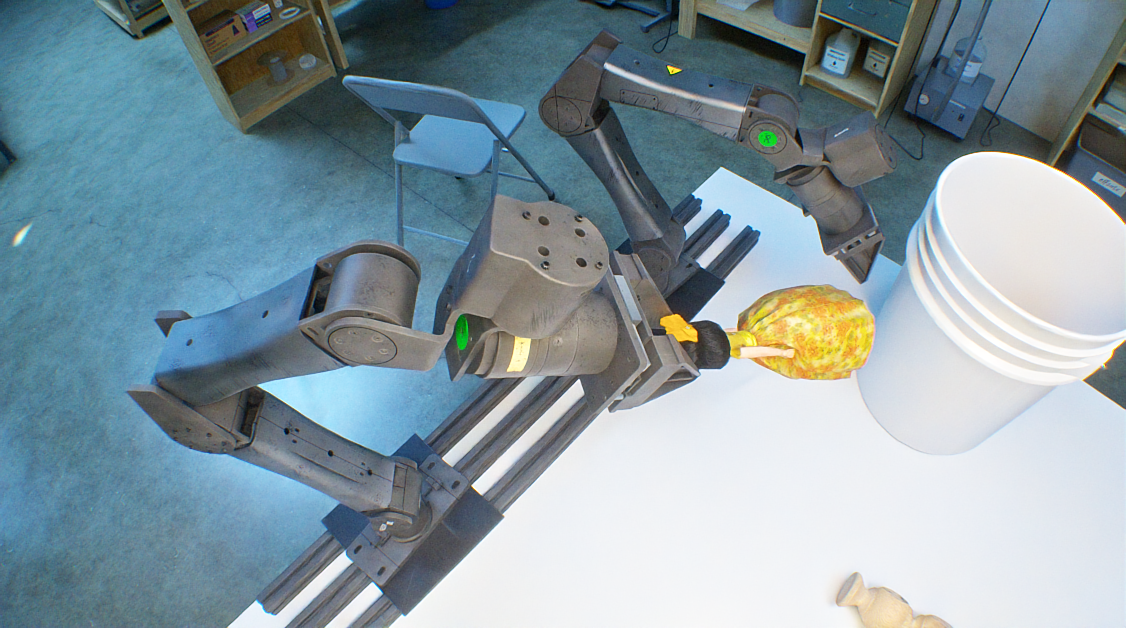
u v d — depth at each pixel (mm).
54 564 1549
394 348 353
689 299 968
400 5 3503
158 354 2022
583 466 854
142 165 2751
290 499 1681
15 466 1760
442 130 1942
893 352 764
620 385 411
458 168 1820
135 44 3735
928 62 2708
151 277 2259
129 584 1521
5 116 3408
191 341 410
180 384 400
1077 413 831
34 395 1942
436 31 3237
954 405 699
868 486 803
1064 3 2019
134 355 2026
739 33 3053
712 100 625
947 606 691
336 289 345
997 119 2568
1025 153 2423
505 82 2853
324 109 2851
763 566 753
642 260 879
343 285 343
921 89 2344
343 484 587
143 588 1515
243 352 371
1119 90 1858
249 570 1554
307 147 2671
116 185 2677
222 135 2818
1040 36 2194
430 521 766
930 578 717
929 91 2368
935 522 761
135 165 2761
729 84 639
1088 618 648
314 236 2313
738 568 754
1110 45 1976
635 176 788
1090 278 654
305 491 1695
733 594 735
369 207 2386
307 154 2638
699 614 723
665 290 960
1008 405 656
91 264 2345
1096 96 1893
